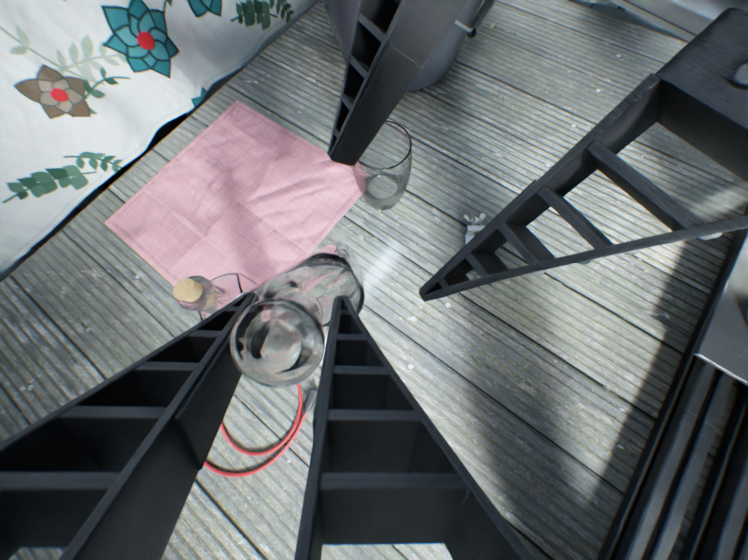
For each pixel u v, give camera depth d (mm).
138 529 51
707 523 283
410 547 300
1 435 359
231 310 94
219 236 430
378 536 59
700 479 305
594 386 338
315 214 432
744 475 280
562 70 496
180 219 443
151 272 418
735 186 409
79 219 455
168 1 418
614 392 335
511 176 435
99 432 61
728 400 326
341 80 518
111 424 60
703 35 52
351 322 97
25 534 55
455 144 460
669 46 500
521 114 471
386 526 57
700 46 52
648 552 269
